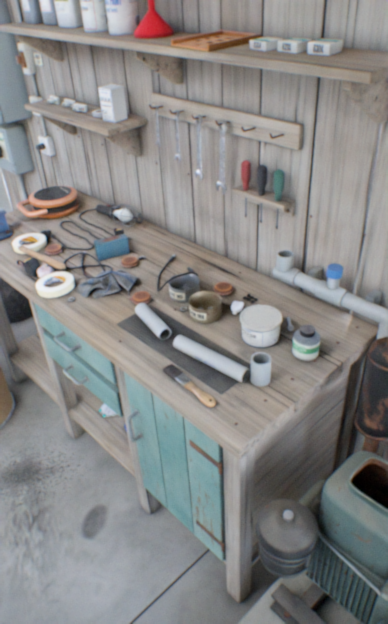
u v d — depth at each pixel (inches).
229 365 54.32
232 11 56.78
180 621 67.31
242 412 51.09
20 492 84.59
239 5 55.79
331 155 55.60
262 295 67.51
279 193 61.12
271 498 62.68
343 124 52.96
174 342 58.44
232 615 67.57
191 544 75.78
